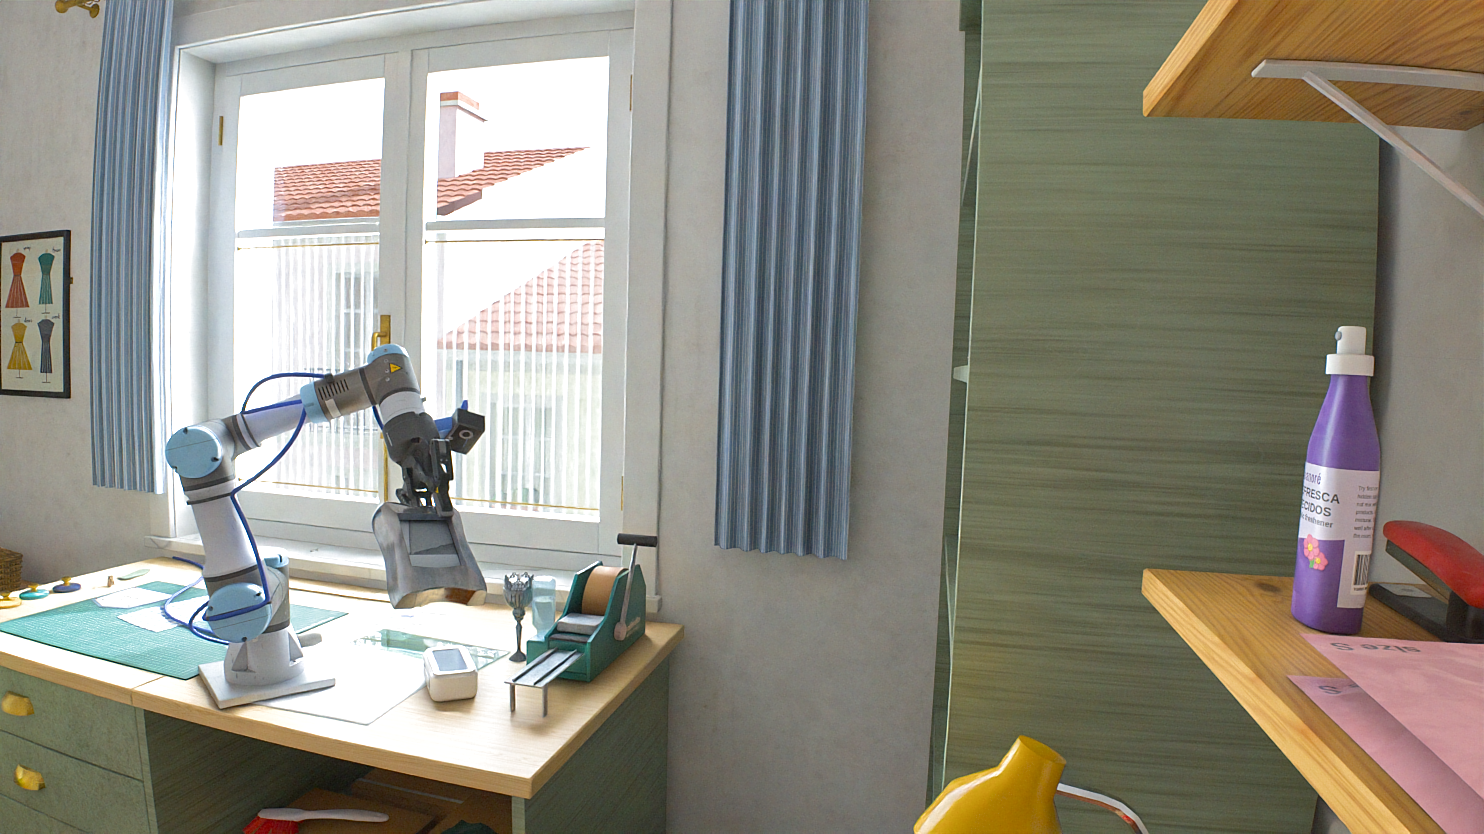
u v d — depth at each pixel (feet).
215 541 3.681
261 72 6.613
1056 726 2.498
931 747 5.155
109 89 6.239
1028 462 2.464
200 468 3.588
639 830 5.024
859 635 5.354
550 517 6.261
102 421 6.538
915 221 5.080
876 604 5.313
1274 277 2.259
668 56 5.328
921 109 5.021
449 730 3.827
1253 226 2.262
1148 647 2.416
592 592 4.869
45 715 4.272
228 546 3.707
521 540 6.313
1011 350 2.452
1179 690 2.402
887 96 5.064
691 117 5.371
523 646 5.025
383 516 3.419
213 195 6.841
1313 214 2.218
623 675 4.618
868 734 5.388
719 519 5.326
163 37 6.066
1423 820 0.825
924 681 5.274
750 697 5.566
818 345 5.079
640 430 5.560
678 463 5.567
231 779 4.646
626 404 5.571
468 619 5.500
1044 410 2.442
